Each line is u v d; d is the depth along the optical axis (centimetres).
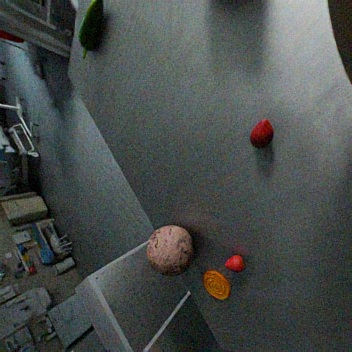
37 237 385.8
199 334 181.3
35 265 385.0
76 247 376.8
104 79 29.8
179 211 27.9
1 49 301.2
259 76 16.1
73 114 210.0
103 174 207.7
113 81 28.6
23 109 323.3
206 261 27.5
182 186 26.0
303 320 20.4
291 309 20.9
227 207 22.3
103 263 299.9
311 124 14.8
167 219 30.4
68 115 218.8
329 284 17.6
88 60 31.0
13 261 363.8
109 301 73.9
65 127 234.5
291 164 16.6
